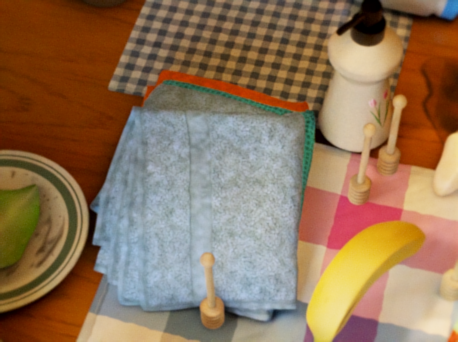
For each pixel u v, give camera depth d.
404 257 0.888
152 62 1.089
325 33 1.107
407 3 1.090
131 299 0.916
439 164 0.978
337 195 0.988
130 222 0.922
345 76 0.925
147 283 0.905
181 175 0.931
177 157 0.941
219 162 0.937
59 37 1.113
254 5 1.133
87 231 0.950
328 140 1.010
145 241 0.913
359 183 0.962
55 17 1.130
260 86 1.067
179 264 0.903
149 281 0.905
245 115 0.958
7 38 1.114
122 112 1.052
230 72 1.079
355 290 0.837
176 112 0.964
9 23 1.127
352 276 0.839
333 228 0.967
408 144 1.022
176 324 0.913
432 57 1.086
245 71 1.079
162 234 0.911
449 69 1.076
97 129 1.040
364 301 0.922
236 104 0.983
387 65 0.917
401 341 0.899
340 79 0.954
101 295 0.931
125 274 0.914
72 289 0.936
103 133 1.037
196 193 0.922
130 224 0.922
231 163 0.936
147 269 0.908
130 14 1.131
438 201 0.981
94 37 1.112
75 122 1.046
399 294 0.925
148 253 0.911
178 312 0.920
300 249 0.954
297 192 0.925
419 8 1.093
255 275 0.894
